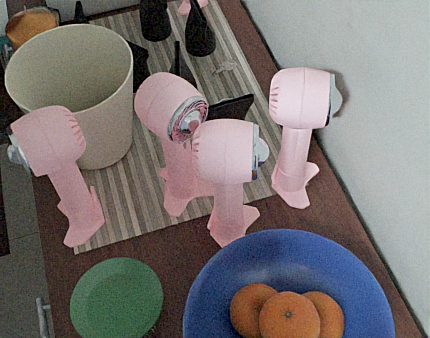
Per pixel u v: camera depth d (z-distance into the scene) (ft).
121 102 2.102
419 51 1.587
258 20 3.059
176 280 2.116
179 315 2.035
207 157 1.689
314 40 2.341
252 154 1.684
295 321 1.692
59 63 2.347
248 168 1.697
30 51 2.223
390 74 1.788
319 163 2.409
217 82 2.706
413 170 1.818
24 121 1.745
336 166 2.507
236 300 1.892
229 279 2.017
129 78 2.074
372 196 2.205
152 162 2.438
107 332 1.995
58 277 2.141
